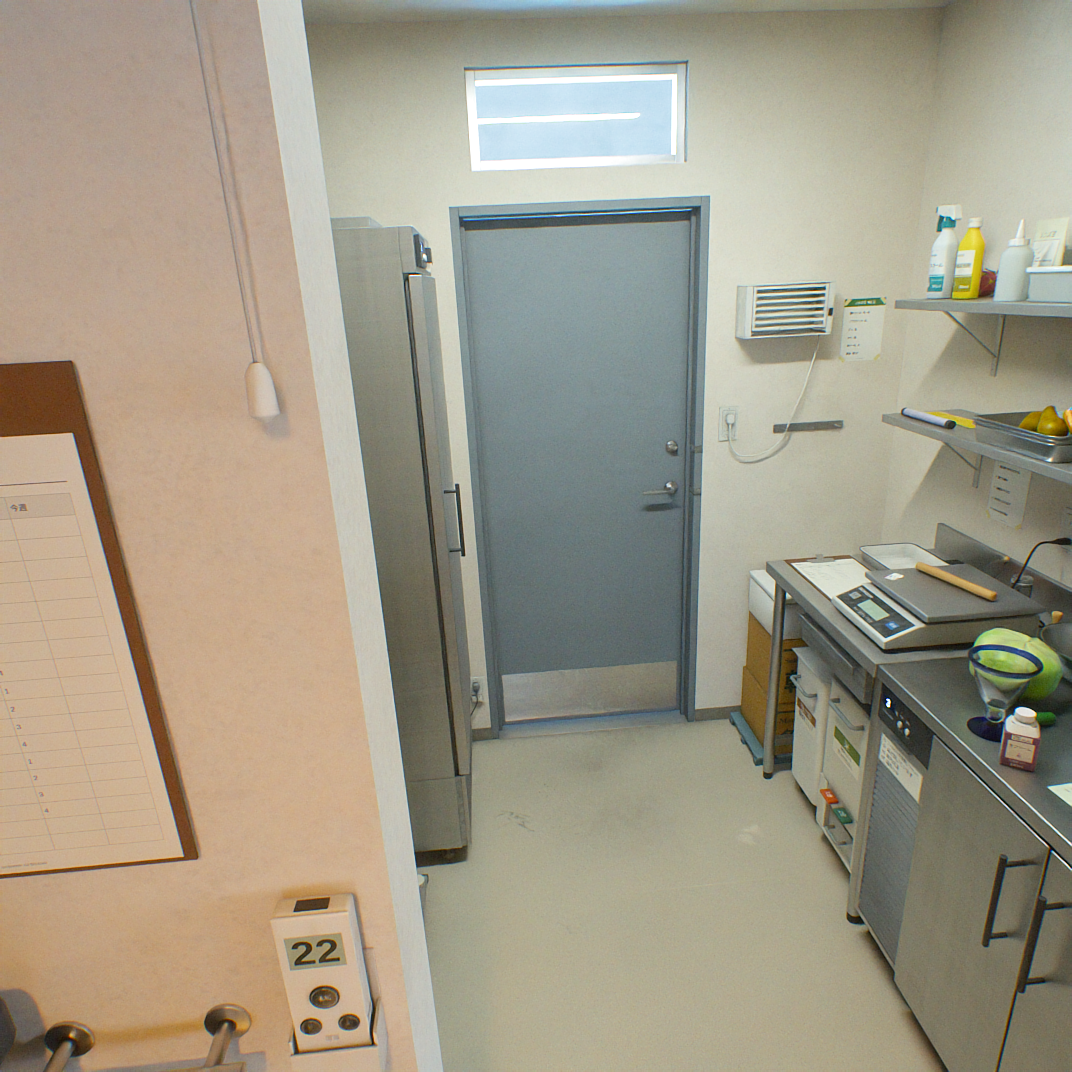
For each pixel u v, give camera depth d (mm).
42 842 488
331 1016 535
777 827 2417
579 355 2556
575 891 2203
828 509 2745
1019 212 1978
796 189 2358
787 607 2519
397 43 2133
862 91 2278
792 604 2521
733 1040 1752
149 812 487
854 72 2259
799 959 1949
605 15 2148
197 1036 571
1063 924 1206
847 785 2086
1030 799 1281
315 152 461
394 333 1766
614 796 2600
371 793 508
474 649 2818
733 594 2832
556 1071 1703
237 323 399
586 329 2528
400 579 1981
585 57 2185
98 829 488
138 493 425
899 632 1780
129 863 500
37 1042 559
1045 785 1313
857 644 1839
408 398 1821
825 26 2210
